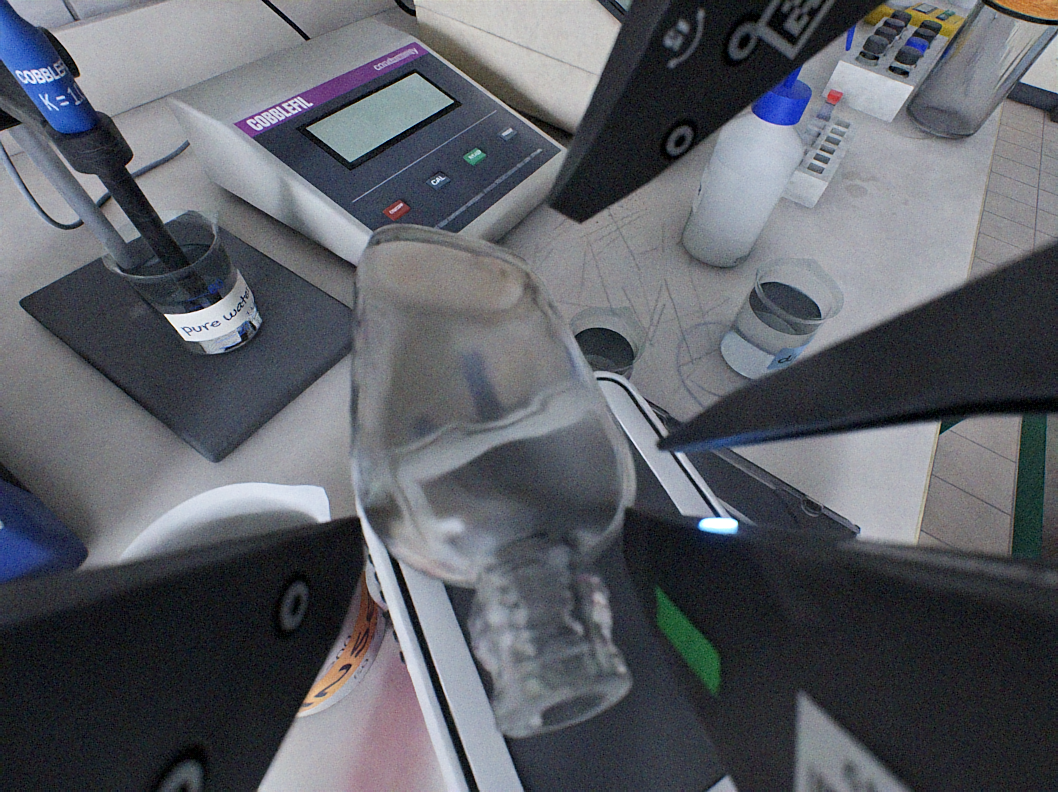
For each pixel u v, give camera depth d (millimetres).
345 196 340
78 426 287
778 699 51
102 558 249
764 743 54
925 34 584
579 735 131
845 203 482
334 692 205
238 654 53
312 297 337
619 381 199
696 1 76
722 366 353
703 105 92
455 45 500
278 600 60
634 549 88
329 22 590
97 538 254
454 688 135
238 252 355
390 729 219
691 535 67
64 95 193
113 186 225
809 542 52
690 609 68
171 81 487
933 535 1253
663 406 329
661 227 437
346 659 193
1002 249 1970
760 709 54
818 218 464
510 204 384
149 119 466
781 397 59
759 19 83
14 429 283
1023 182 2279
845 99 599
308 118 362
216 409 283
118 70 449
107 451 280
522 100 499
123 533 256
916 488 310
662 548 75
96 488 268
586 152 89
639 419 189
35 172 410
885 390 51
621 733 132
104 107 454
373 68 405
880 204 486
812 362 56
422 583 149
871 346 52
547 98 482
